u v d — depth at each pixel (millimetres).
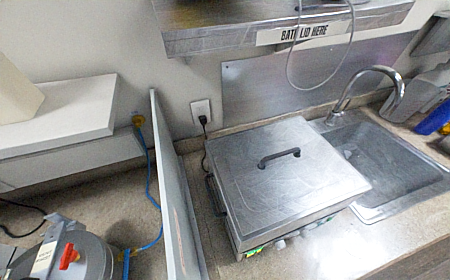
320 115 980
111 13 411
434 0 720
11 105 328
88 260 392
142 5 419
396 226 600
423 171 800
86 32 419
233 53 579
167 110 642
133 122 620
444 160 789
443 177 731
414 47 878
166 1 346
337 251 549
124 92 544
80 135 332
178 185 544
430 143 857
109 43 448
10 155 316
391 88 1040
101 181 720
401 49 849
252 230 358
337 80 845
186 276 298
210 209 640
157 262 531
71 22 400
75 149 571
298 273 512
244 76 650
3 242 579
